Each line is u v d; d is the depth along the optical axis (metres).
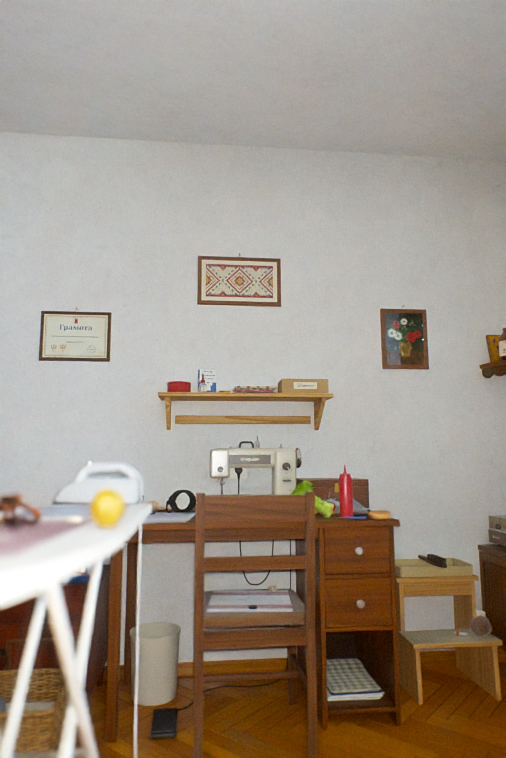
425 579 2.305
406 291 2.737
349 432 2.604
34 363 2.489
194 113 2.490
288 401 2.588
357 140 2.707
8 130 2.612
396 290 2.732
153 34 2.025
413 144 2.744
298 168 2.766
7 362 2.476
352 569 1.977
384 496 2.579
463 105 2.441
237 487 2.510
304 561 1.789
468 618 2.352
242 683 2.289
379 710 1.920
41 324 2.500
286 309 2.655
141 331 2.563
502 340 2.628
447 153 2.827
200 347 2.583
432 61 2.169
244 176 2.728
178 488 2.481
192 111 2.475
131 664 2.153
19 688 1.056
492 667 2.157
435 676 2.353
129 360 2.538
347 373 2.644
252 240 2.686
